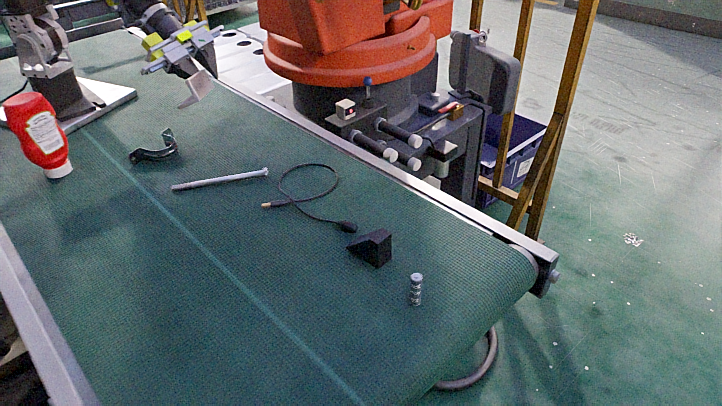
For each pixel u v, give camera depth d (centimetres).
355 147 96.4
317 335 60.8
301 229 76.8
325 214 79.6
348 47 116.8
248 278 68.9
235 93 116.9
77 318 64.3
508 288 67.4
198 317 63.7
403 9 128.0
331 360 57.9
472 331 62.9
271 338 60.7
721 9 342.0
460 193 162.4
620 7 388.8
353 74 118.4
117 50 142.6
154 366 58.1
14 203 84.9
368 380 55.7
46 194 86.7
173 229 77.9
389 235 67.7
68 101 109.6
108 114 110.4
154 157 92.8
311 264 70.7
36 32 99.0
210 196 84.5
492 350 149.4
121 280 69.4
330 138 99.5
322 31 108.1
